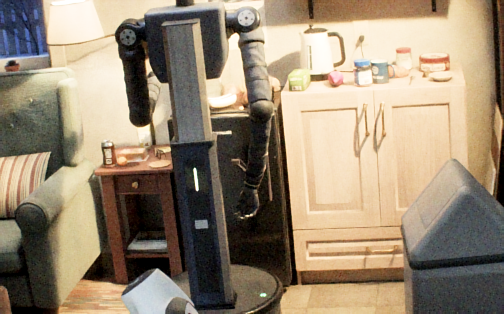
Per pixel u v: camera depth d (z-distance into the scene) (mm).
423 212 3096
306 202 4240
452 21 4341
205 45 3476
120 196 4908
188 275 3635
